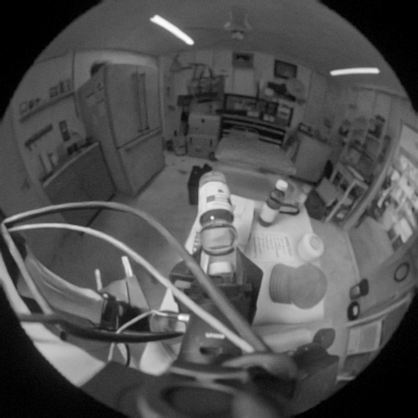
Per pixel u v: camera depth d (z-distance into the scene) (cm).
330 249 116.3
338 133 147.5
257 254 44.8
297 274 31.1
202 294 10.5
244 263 14.5
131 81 86.9
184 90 213.1
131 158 139.1
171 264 109.3
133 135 129.6
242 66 153.6
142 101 119.7
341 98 107.9
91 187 118.0
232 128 185.8
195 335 6.9
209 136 228.6
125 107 99.4
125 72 71.8
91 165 110.9
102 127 98.9
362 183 86.7
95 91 66.8
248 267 13.5
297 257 42.9
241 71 161.9
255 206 63.5
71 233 110.5
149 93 123.8
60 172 68.6
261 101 187.9
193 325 8.2
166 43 104.2
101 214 142.9
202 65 160.0
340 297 67.8
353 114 94.4
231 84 182.0
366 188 87.0
